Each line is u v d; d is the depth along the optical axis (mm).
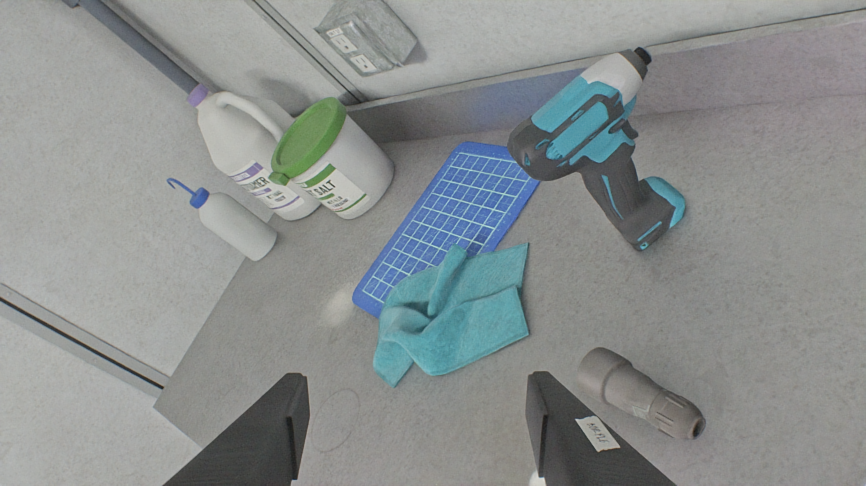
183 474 110
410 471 718
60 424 1282
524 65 873
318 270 1107
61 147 1259
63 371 1282
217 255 1477
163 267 1401
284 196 1214
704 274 618
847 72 598
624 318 650
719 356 561
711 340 575
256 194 1236
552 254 767
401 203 1055
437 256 906
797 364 513
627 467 114
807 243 565
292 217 1268
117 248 1339
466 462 675
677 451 538
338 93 1192
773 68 639
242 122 1146
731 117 706
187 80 1350
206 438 1037
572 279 725
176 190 1410
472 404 716
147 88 1358
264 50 1179
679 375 576
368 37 890
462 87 944
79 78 1272
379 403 815
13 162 1206
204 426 1062
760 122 675
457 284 839
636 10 698
